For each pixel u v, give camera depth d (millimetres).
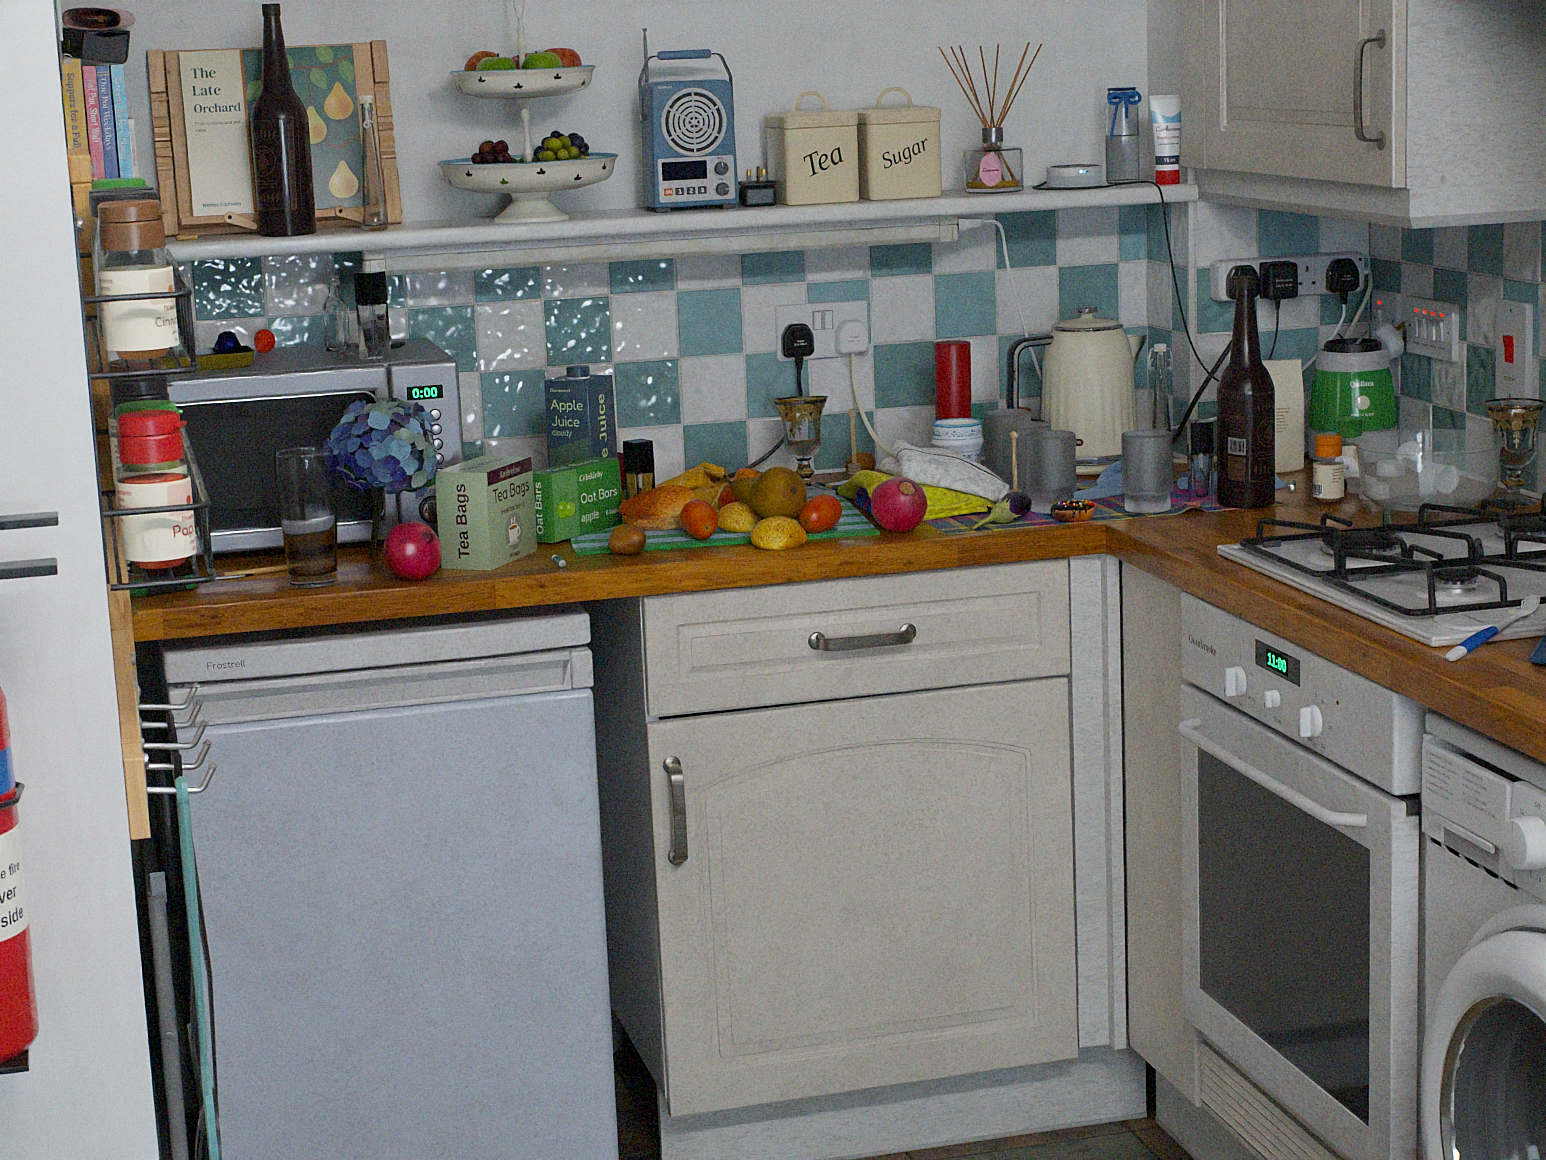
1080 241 4308
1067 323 4137
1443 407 4067
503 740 3614
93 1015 1610
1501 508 3511
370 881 3605
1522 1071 2884
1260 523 3482
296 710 3539
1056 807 3828
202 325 3995
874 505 3733
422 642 3556
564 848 3663
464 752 3604
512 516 3650
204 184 3889
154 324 1600
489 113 4048
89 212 1929
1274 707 3242
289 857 3572
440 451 3773
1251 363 3790
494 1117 3710
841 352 4212
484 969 3667
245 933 3576
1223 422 3808
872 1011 3816
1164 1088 3970
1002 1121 3977
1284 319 4235
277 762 3544
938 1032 3855
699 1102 3777
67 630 1564
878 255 4230
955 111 4225
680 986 3738
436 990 3656
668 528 3810
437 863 3623
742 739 3693
